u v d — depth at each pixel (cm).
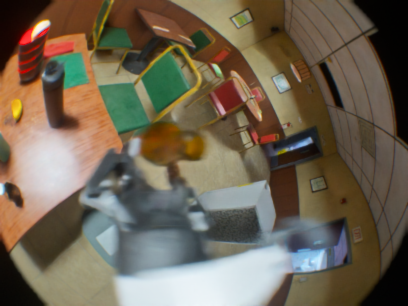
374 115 67.9
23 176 14.0
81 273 45.9
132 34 118.1
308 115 327.2
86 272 50.0
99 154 40.1
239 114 392.1
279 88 339.8
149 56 175.9
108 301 45.6
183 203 12.8
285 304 82.3
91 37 76.3
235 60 362.3
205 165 201.6
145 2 71.2
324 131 315.0
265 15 158.6
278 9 131.4
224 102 174.9
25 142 16.0
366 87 63.6
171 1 86.3
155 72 80.3
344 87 130.0
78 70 34.7
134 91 89.9
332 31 61.4
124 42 88.9
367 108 81.5
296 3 75.1
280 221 260.1
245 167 307.4
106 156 9.9
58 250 40.8
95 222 59.1
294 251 228.6
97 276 55.2
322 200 224.4
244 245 218.0
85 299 30.4
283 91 336.6
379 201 67.2
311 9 59.0
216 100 191.0
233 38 246.7
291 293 96.2
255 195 110.4
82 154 35.0
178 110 192.5
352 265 55.1
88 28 59.9
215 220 124.9
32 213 13.9
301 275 116.5
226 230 120.9
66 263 40.4
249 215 101.4
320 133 325.7
